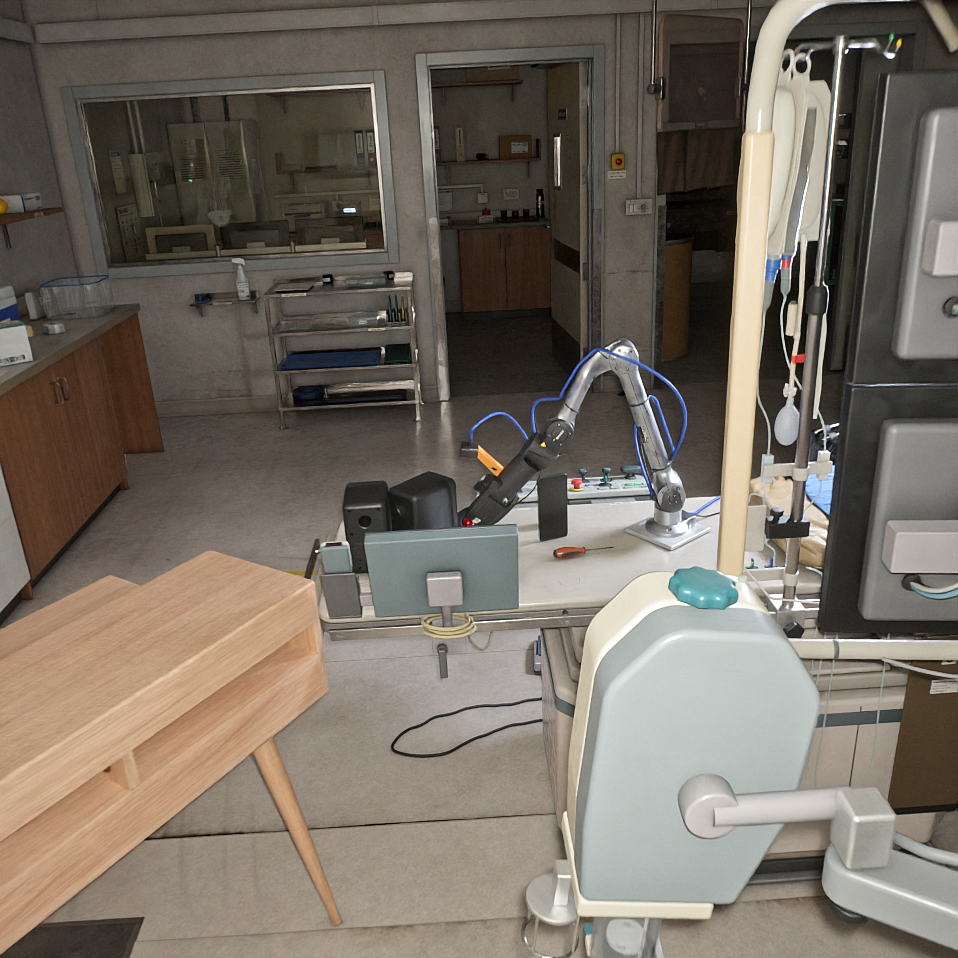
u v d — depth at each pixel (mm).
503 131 8214
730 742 798
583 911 874
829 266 8643
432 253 5616
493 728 2713
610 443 5047
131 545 4077
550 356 6987
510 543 1653
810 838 2050
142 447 5276
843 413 1168
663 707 780
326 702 2879
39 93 5182
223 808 2443
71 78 5169
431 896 2129
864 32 5228
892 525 1107
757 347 1158
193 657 1513
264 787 2515
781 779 816
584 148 5575
